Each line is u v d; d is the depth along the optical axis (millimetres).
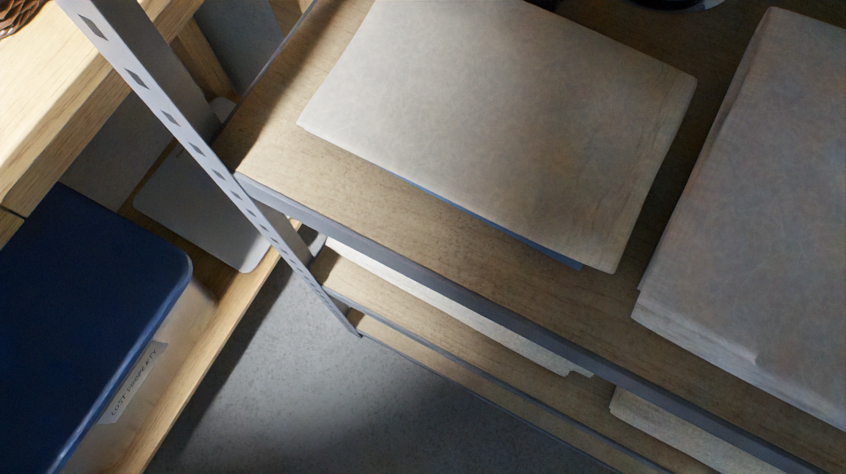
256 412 1144
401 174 343
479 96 362
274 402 1150
